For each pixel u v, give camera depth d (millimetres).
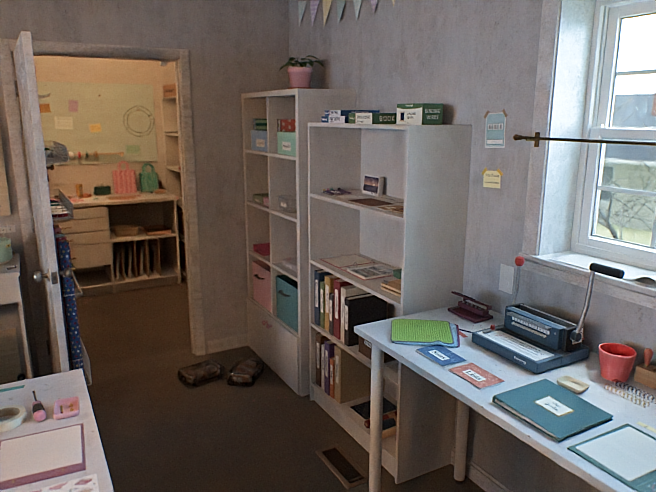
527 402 1575
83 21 3187
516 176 2180
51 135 5276
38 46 3093
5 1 2989
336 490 2528
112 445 2869
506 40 2149
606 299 1893
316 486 2555
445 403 2619
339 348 3000
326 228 3129
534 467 2263
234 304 4008
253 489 2534
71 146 5379
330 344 3071
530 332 1946
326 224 3124
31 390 1804
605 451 1373
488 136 2285
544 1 1960
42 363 3436
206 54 3560
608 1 1957
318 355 3207
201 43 3531
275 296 3626
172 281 5600
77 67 5286
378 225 3064
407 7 2653
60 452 1467
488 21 2219
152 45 3392
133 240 5336
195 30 3497
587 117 2079
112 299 5132
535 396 1607
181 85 3520
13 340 3304
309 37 3545
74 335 2830
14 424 1584
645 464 1322
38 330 3386
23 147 3200
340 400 3043
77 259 5060
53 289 2536
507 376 1775
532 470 2275
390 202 2717
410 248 2327
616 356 1704
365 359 2727
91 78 5363
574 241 2188
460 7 2346
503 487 2424
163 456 2778
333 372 3065
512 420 1519
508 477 2401
